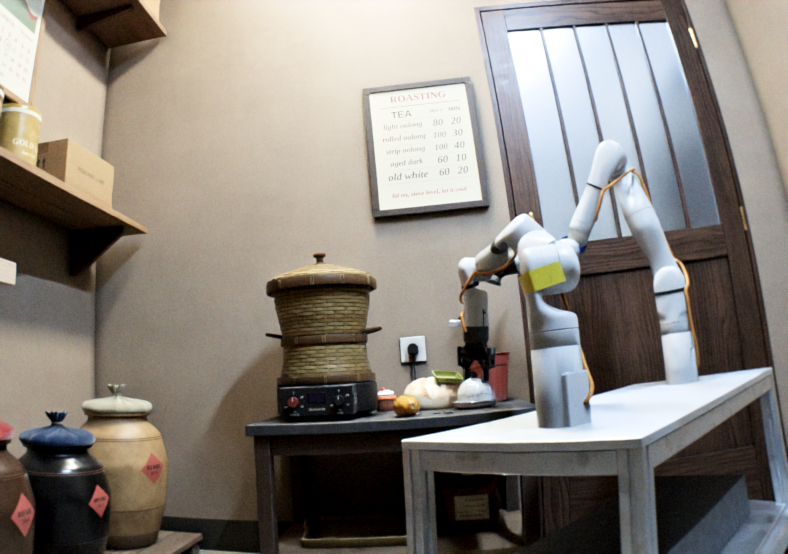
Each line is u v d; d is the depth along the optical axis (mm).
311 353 1716
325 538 1637
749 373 1328
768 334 1787
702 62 2102
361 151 2280
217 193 2348
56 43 2194
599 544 992
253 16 2545
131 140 2494
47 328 1974
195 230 2323
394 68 2348
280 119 2382
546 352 987
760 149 1965
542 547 1040
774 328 1788
